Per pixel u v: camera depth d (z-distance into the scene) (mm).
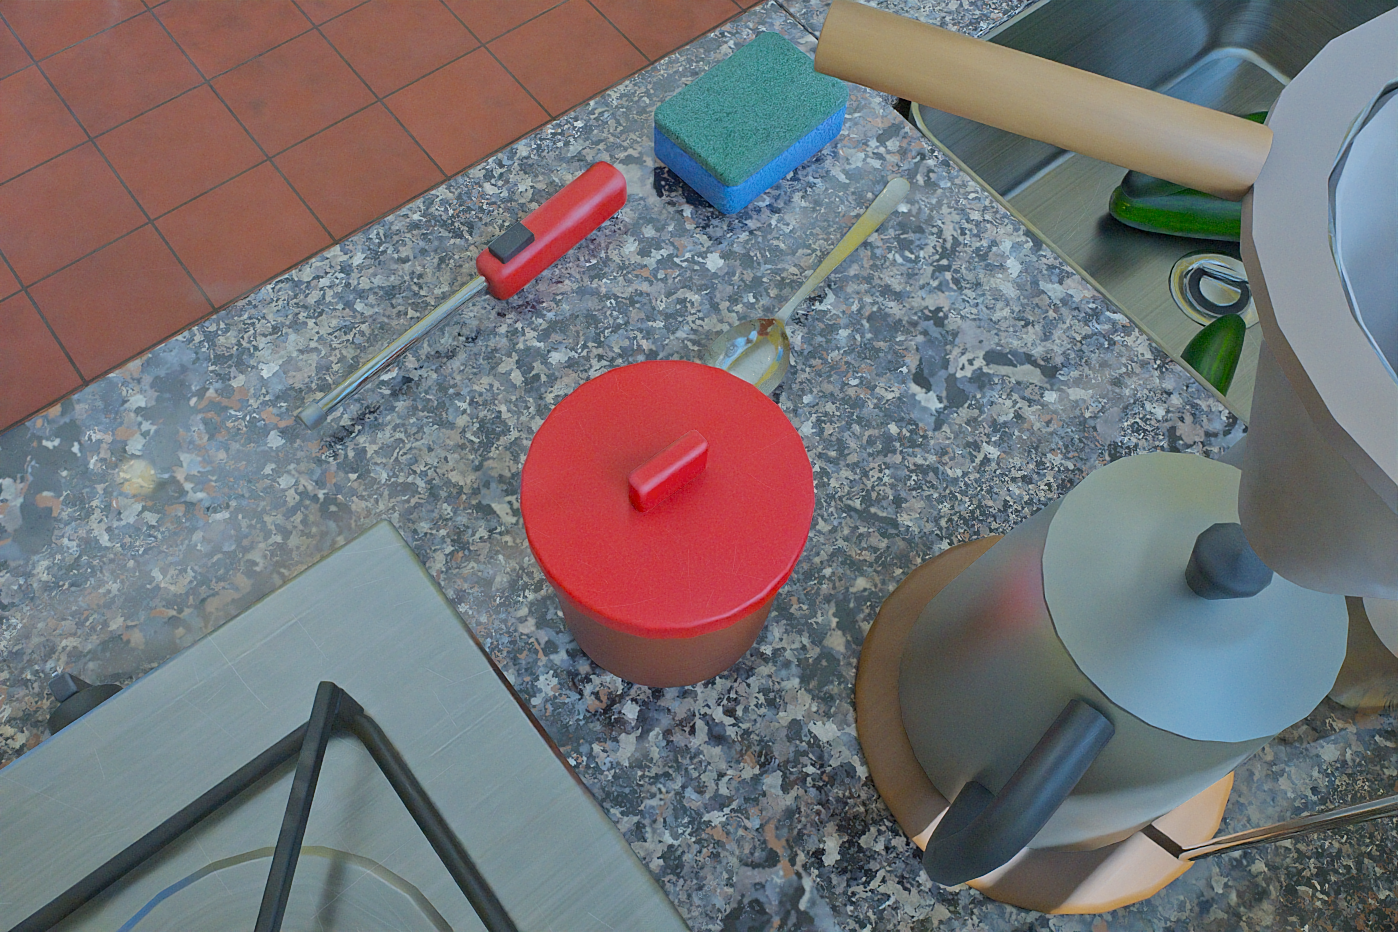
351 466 528
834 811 467
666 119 585
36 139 1712
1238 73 920
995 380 560
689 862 456
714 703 485
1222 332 768
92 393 541
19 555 504
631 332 565
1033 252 595
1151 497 350
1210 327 777
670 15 1867
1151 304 818
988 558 409
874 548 519
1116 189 832
